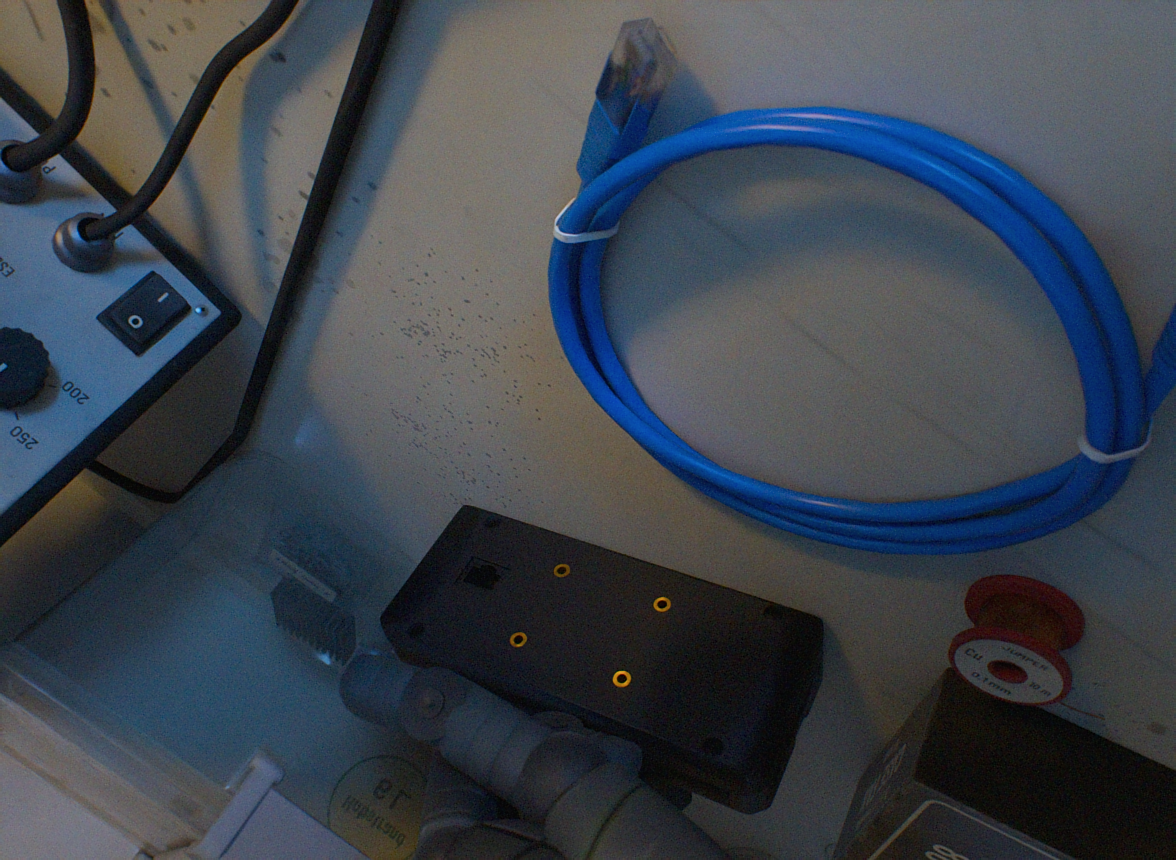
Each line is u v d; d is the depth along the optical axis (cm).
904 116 19.1
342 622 47.7
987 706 29.9
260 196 30.6
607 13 20.6
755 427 27.3
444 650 33.3
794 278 23.1
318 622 47.3
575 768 20.9
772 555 31.1
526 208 25.6
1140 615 25.4
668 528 32.7
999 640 25.5
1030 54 17.3
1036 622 26.0
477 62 23.0
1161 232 18.4
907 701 33.2
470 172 25.6
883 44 18.4
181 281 33.4
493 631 33.5
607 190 21.7
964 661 26.8
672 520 32.3
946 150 18.6
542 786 20.9
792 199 21.6
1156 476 22.2
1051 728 29.6
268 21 24.3
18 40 30.8
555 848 20.0
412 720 22.8
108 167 33.4
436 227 27.7
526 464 34.1
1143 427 21.5
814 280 22.9
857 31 18.4
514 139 24.2
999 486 24.3
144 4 27.0
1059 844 27.5
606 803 20.1
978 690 30.2
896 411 24.5
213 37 26.6
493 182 25.5
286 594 48.4
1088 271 18.6
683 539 32.8
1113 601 25.5
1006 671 26.6
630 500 32.6
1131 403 19.6
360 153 27.1
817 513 27.6
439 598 34.9
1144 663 26.6
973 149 18.6
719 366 26.3
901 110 19.1
